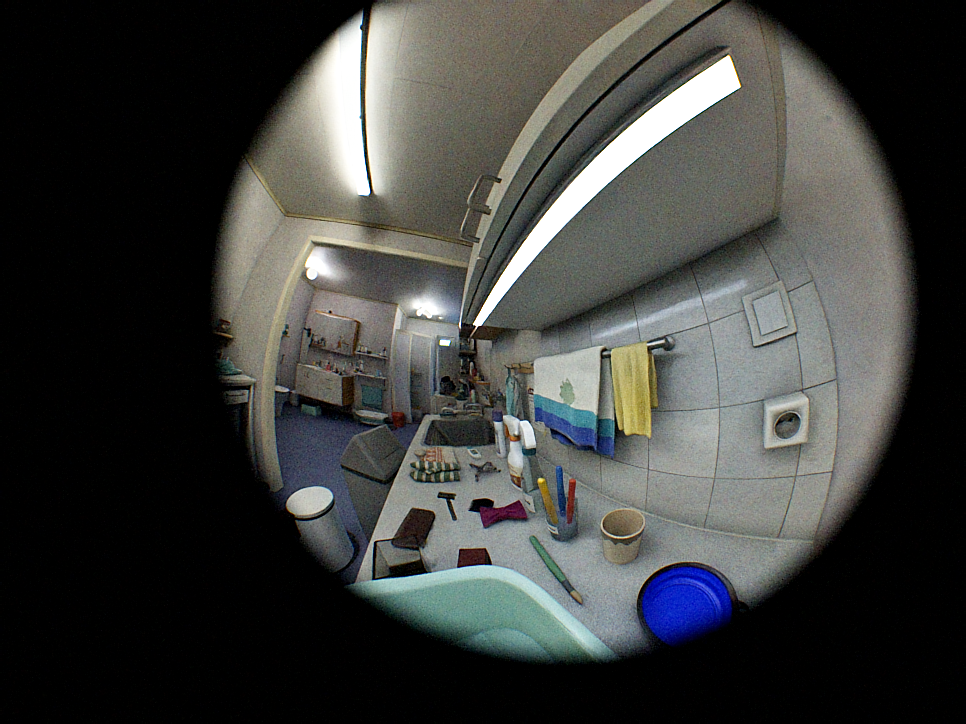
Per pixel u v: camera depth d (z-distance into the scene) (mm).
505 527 167
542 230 174
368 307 2072
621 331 390
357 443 270
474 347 2223
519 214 168
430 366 3074
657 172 119
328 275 1071
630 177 129
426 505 155
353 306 1814
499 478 381
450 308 3073
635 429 240
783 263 119
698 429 197
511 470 363
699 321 247
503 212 163
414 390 2875
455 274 1988
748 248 173
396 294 2190
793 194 81
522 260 222
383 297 2192
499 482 357
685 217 170
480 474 384
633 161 101
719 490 108
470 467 415
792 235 101
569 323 557
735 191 112
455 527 125
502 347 1128
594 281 332
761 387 130
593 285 348
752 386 144
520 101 470
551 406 445
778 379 109
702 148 82
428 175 738
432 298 2550
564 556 99
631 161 99
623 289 377
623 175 127
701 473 153
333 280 1224
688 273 273
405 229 1084
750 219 144
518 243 195
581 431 327
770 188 84
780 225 115
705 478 142
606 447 299
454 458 427
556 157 110
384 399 1808
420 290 2220
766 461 72
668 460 217
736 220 154
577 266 278
